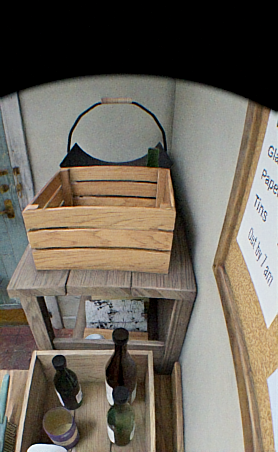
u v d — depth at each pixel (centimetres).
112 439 70.4
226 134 28.3
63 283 58.2
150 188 64.1
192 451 59.8
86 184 64.0
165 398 81.7
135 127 79.8
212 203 42.3
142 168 58.4
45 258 57.4
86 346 80.2
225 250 34.3
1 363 194.7
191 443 61.3
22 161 92.0
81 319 131.2
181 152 66.2
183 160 64.5
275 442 22.2
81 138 85.1
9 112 66.3
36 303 63.3
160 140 85.1
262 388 25.8
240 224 28.7
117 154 93.2
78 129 80.6
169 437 76.6
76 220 48.4
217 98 26.5
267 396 24.6
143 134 82.9
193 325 63.5
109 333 117.7
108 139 85.9
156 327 129.0
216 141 33.4
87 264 58.8
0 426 71.1
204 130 38.6
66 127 79.1
